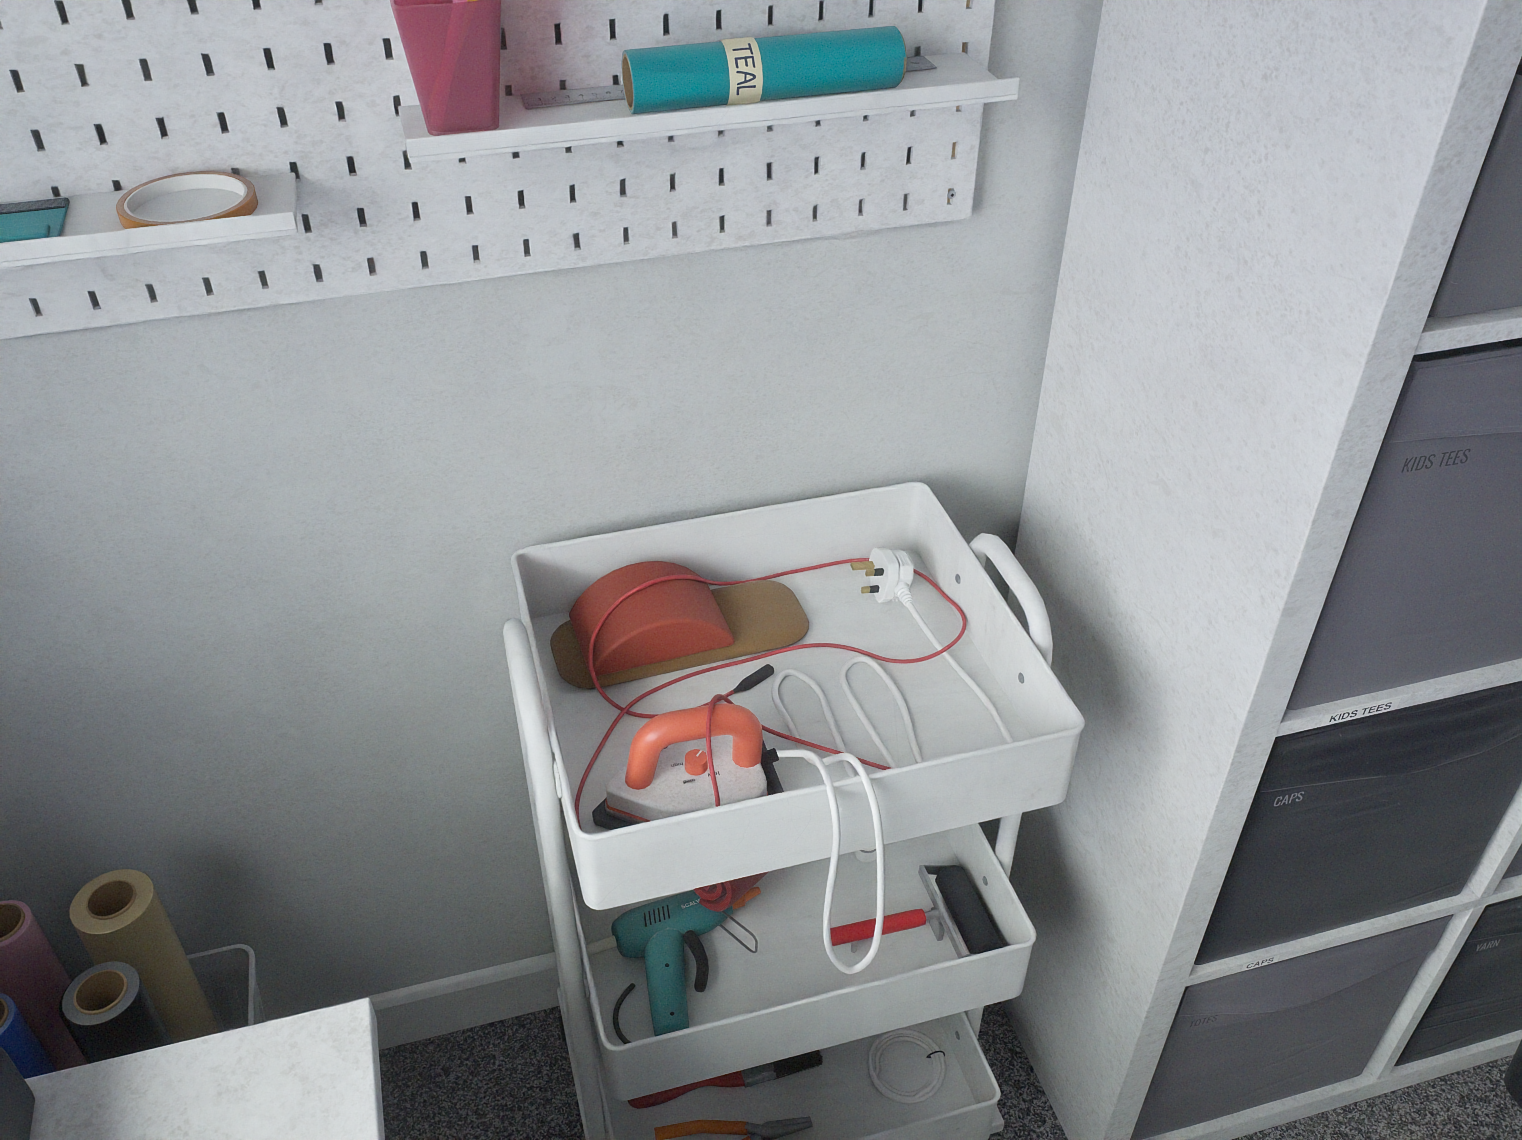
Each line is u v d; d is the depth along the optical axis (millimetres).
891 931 1275
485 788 1426
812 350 1197
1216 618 1044
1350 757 1112
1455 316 846
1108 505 1183
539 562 1217
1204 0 920
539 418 1161
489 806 1445
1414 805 1201
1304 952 1308
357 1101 802
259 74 906
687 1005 1248
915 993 1203
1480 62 713
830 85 948
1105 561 1207
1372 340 818
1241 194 918
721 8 966
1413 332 824
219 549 1152
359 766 1355
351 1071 817
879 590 1264
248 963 1411
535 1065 1622
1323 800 1155
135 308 981
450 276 1034
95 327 981
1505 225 802
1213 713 1073
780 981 1269
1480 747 1145
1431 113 739
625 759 1115
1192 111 957
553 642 1212
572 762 1112
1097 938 1369
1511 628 1074
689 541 1252
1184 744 1126
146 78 908
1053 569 1316
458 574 1241
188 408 1064
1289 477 922
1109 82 1058
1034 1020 1586
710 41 978
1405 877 1287
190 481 1104
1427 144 746
